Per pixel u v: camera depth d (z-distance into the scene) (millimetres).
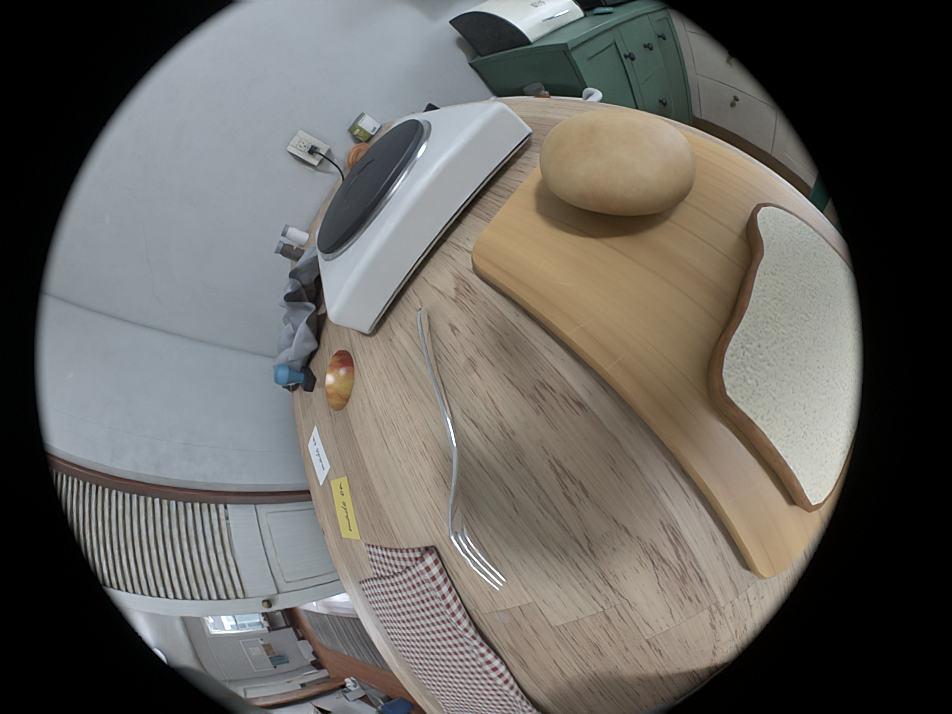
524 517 114
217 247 537
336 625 1704
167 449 371
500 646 90
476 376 154
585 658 56
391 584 160
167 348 535
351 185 234
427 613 130
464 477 144
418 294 207
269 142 418
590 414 106
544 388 125
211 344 729
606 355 95
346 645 1530
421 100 526
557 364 123
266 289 751
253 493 565
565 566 91
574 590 83
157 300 468
